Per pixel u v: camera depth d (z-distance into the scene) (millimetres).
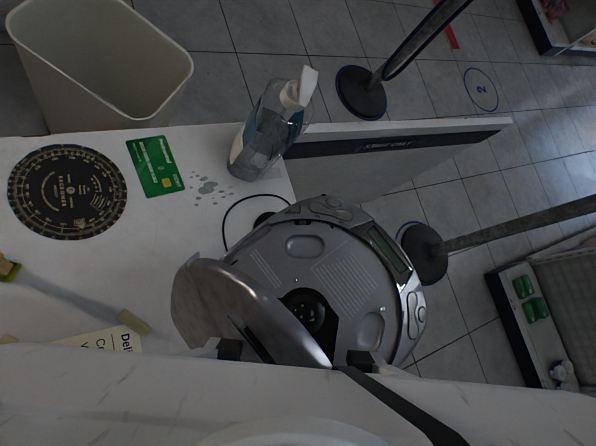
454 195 2215
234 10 1839
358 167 1113
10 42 1346
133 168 509
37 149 462
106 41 1174
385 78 1907
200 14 1744
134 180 506
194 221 528
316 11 2098
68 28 1111
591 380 1994
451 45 2616
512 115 2736
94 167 485
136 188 504
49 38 1062
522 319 1970
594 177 3051
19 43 886
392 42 2330
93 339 437
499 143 2567
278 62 1878
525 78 2967
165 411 89
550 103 3044
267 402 97
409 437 88
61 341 423
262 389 104
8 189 438
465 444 66
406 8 2492
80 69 1284
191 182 541
